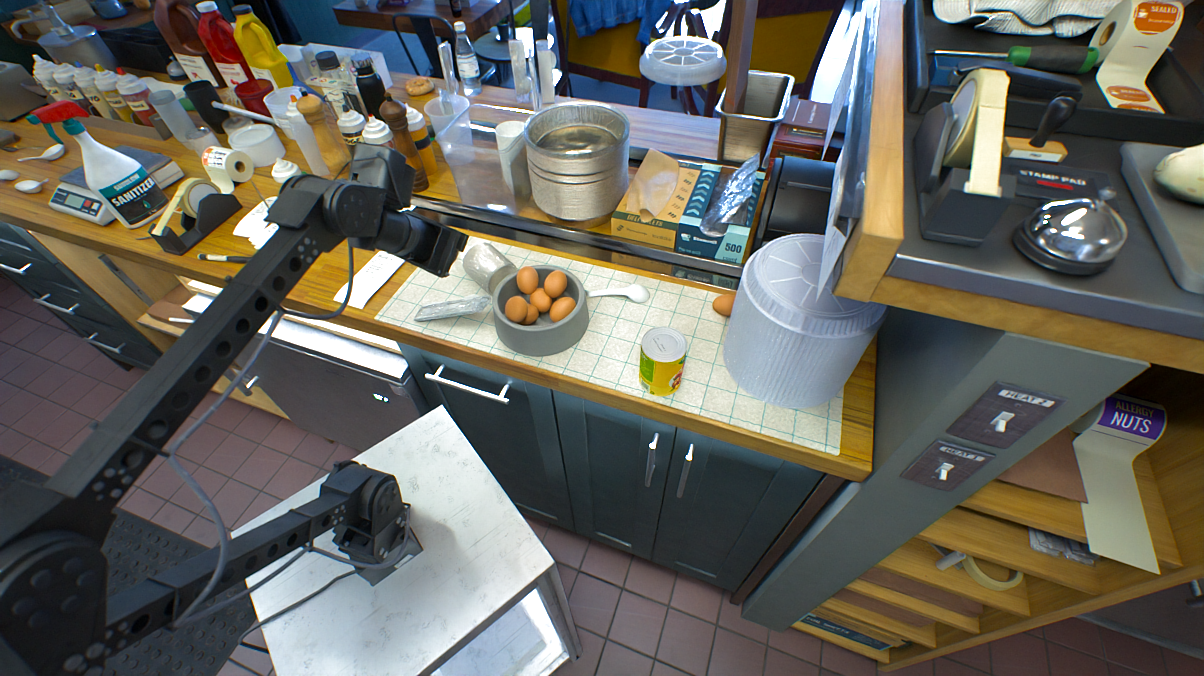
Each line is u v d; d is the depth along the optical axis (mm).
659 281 1063
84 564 360
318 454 2034
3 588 319
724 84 3108
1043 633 1558
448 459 932
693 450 975
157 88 1729
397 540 775
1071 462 748
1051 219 472
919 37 747
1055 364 529
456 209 1230
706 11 4986
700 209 1073
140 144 1518
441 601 779
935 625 1267
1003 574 1004
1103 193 448
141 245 1207
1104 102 665
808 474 913
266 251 501
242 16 1513
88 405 2226
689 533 1349
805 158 1100
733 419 847
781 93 1349
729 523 1210
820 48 3020
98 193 1165
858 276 536
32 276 1763
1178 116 587
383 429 1505
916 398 705
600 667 1540
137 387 418
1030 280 475
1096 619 1515
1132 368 501
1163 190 552
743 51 1166
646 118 1511
